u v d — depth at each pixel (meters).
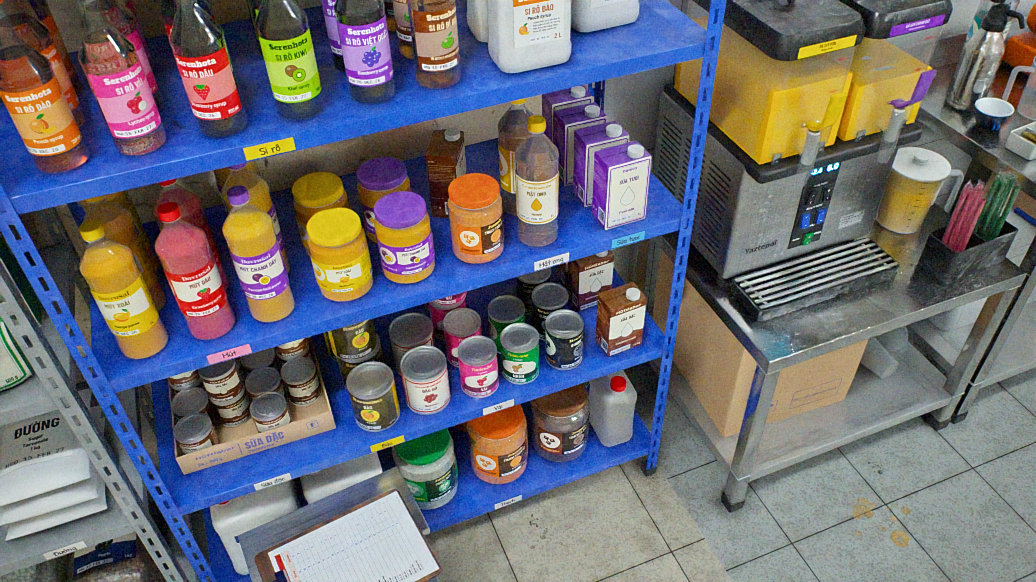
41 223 1.692
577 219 1.719
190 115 1.311
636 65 1.423
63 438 1.635
